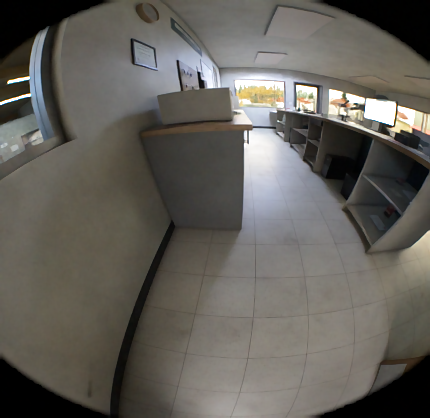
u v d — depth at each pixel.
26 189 0.264
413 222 0.614
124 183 0.711
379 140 0.704
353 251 0.972
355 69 1.501
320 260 0.968
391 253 0.857
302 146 2.748
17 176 0.229
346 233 1.126
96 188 0.541
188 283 0.932
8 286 0.159
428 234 0.854
